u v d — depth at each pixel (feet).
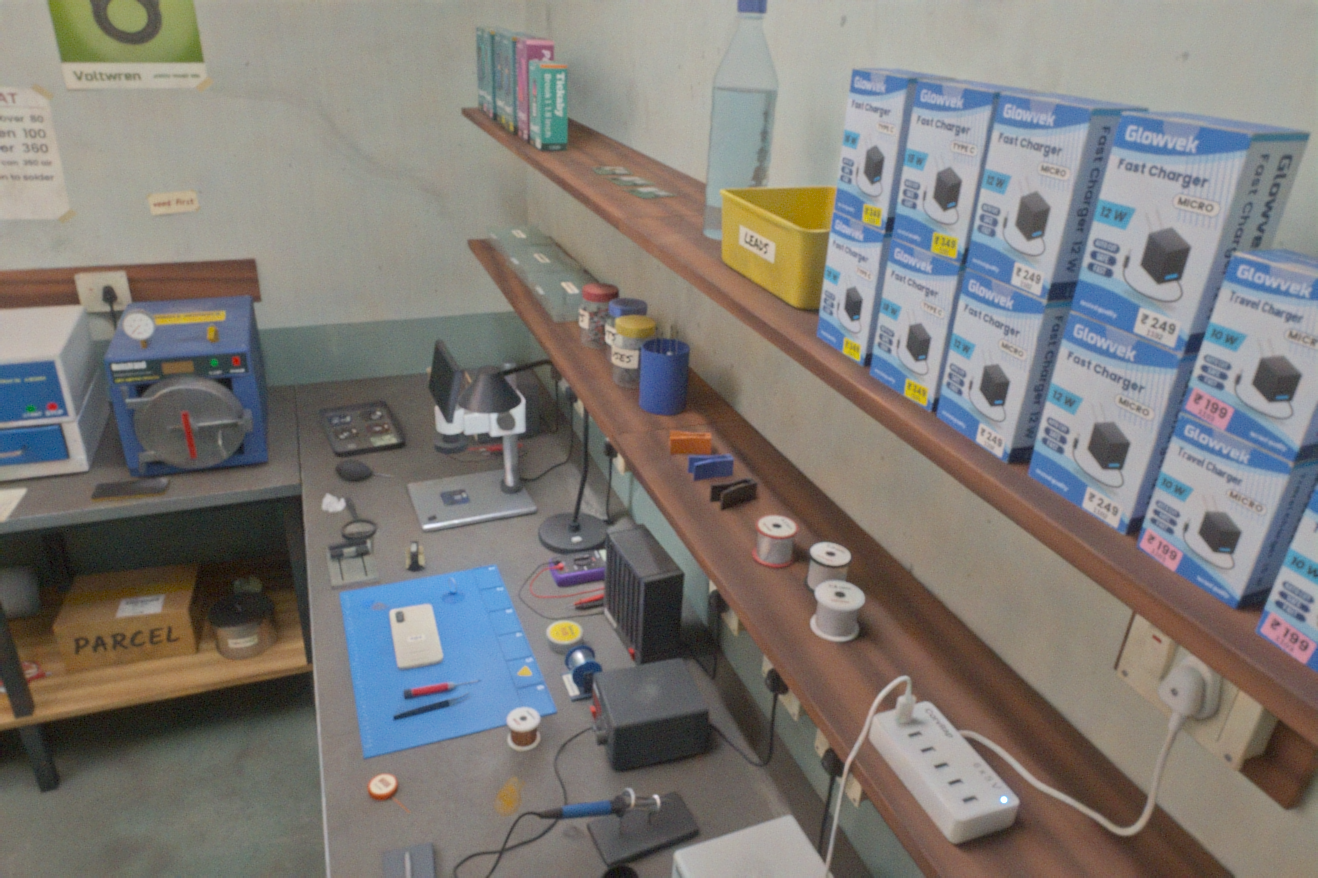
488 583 5.825
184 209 7.588
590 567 5.882
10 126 6.935
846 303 2.511
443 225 8.396
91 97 7.037
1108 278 1.688
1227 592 1.540
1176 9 2.186
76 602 7.564
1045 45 2.572
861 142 2.357
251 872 6.779
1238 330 1.458
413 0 7.525
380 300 8.488
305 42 7.383
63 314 7.107
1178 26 2.186
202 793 7.409
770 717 4.839
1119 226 1.651
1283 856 2.185
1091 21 2.417
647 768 4.511
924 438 2.118
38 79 6.873
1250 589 1.522
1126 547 1.697
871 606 3.263
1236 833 2.297
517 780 4.404
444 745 4.587
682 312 5.321
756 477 4.100
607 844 4.037
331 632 5.336
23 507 6.404
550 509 6.703
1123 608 2.548
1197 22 2.140
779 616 3.186
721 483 3.857
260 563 8.972
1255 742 2.118
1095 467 1.773
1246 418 1.467
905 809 2.448
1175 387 1.603
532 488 6.971
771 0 3.953
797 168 3.916
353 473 6.869
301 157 7.735
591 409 4.723
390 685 4.944
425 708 4.757
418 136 7.990
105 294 7.446
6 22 6.663
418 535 6.309
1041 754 2.651
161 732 7.979
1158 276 1.592
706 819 4.248
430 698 4.868
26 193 7.148
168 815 7.202
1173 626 1.538
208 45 7.159
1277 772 2.125
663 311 5.606
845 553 3.314
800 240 2.788
